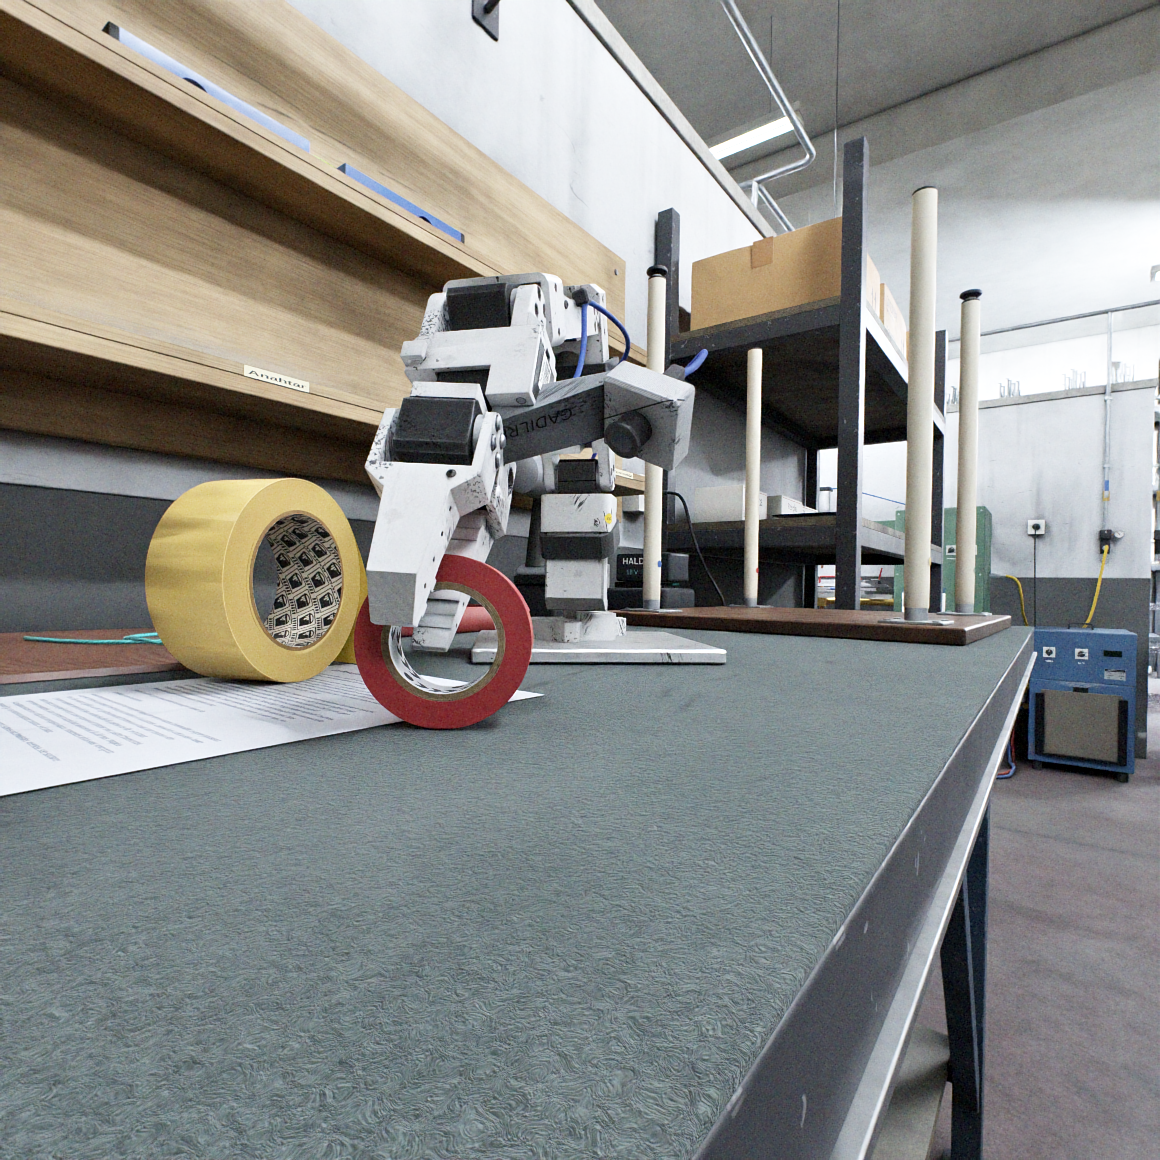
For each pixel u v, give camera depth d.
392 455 0.249
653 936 0.101
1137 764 3.479
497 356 0.271
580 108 1.307
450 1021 0.081
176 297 0.700
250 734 0.225
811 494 2.466
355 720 0.251
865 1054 0.125
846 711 0.290
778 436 2.256
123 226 0.659
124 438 0.663
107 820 0.146
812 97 4.221
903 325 1.883
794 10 3.588
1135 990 1.498
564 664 0.443
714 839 0.141
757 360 1.175
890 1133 0.854
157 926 0.102
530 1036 0.078
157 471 0.706
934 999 1.453
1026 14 3.589
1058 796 2.912
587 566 0.482
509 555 1.161
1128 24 3.588
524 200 1.146
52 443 0.632
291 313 0.804
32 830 0.139
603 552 0.476
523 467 0.944
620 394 0.269
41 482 0.625
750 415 1.178
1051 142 4.608
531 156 1.190
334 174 0.749
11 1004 0.083
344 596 0.379
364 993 0.086
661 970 0.092
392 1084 0.071
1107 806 2.786
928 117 4.169
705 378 1.672
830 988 0.104
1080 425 3.762
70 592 0.645
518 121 1.160
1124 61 3.597
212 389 0.638
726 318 1.518
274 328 0.787
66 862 0.124
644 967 0.093
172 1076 0.071
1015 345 8.420
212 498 0.313
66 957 0.093
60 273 0.618
